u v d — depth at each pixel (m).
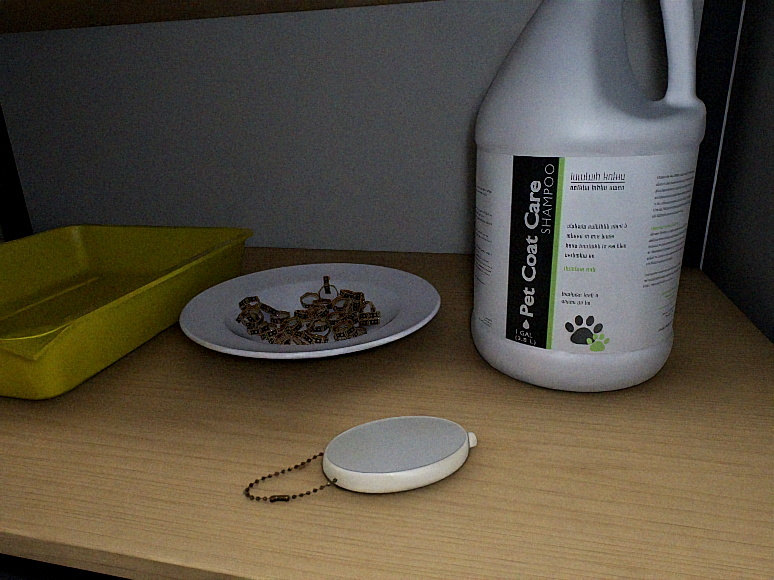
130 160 0.857
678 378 0.409
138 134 0.839
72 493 0.308
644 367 0.384
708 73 0.593
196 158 0.830
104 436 0.361
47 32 0.819
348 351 0.395
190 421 0.375
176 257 0.680
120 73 0.813
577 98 0.328
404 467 0.297
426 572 0.249
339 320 0.491
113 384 0.428
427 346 0.475
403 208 0.779
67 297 0.618
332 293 0.566
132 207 0.885
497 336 0.409
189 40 0.772
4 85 0.867
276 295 0.555
